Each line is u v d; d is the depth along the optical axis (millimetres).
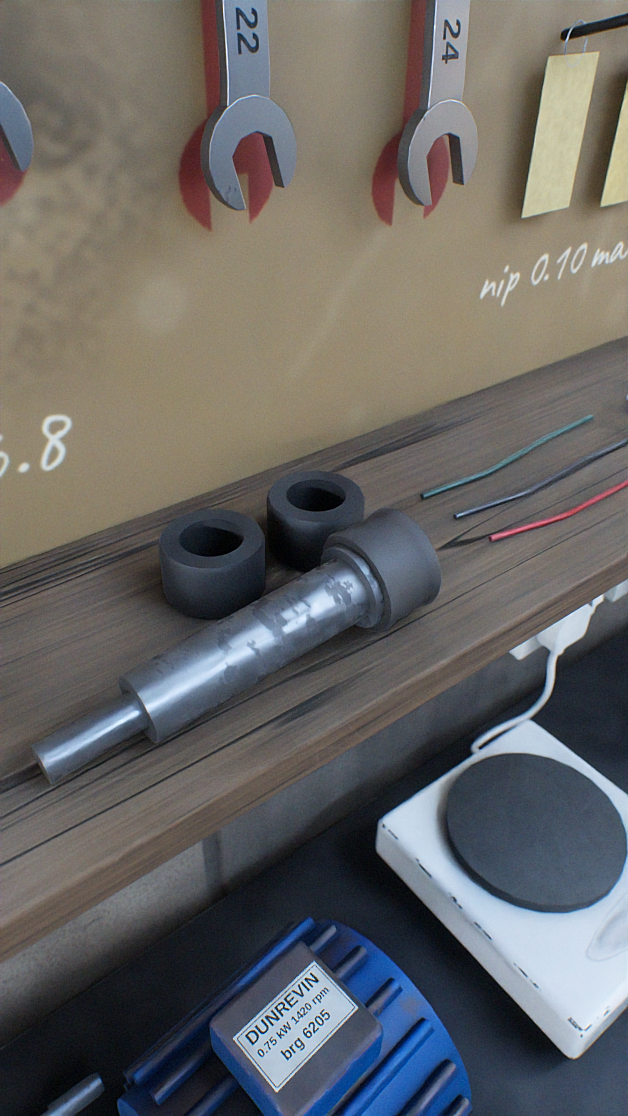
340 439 528
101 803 305
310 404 496
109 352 397
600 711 897
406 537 360
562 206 534
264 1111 436
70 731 305
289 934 550
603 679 936
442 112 423
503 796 719
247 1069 432
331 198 433
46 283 362
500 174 500
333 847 758
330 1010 454
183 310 411
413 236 481
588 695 916
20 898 275
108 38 330
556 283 587
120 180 360
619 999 600
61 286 367
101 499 436
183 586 378
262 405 473
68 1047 620
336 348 487
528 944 627
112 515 446
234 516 402
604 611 982
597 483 491
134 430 428
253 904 712
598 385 598
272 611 339
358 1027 448
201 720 338
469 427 544
